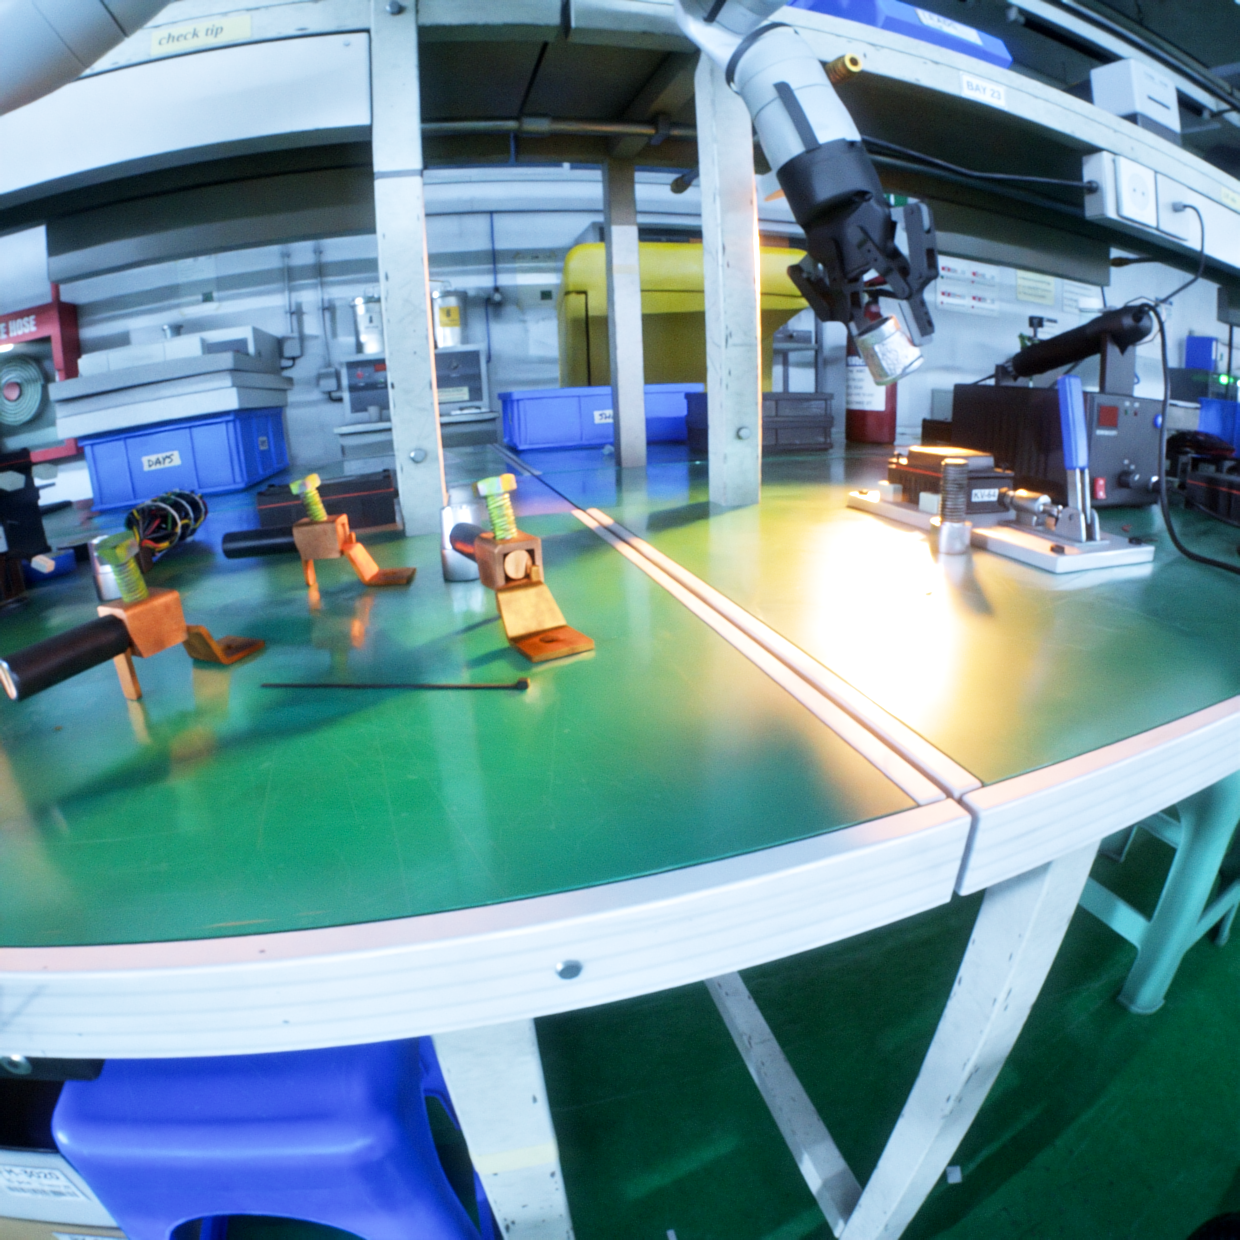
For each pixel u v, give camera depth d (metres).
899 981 0.993
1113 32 1.054
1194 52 2.534
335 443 3.378
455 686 0.279
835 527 0.543
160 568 0.539
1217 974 0.841
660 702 0.259
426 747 0.233
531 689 0.275
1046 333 4.166
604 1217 0.669
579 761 0.221
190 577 0.497
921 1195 0.431
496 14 0.450
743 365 0.606
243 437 1.100
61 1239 0.421
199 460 1.046
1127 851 1.193
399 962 0.144
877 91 0.642
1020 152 0.766
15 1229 0.407
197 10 0.384
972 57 0.578
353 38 0.429
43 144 0.387
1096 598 0.349
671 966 0.165
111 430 0.976
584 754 0.225
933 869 0.179
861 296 0.501
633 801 0.198
